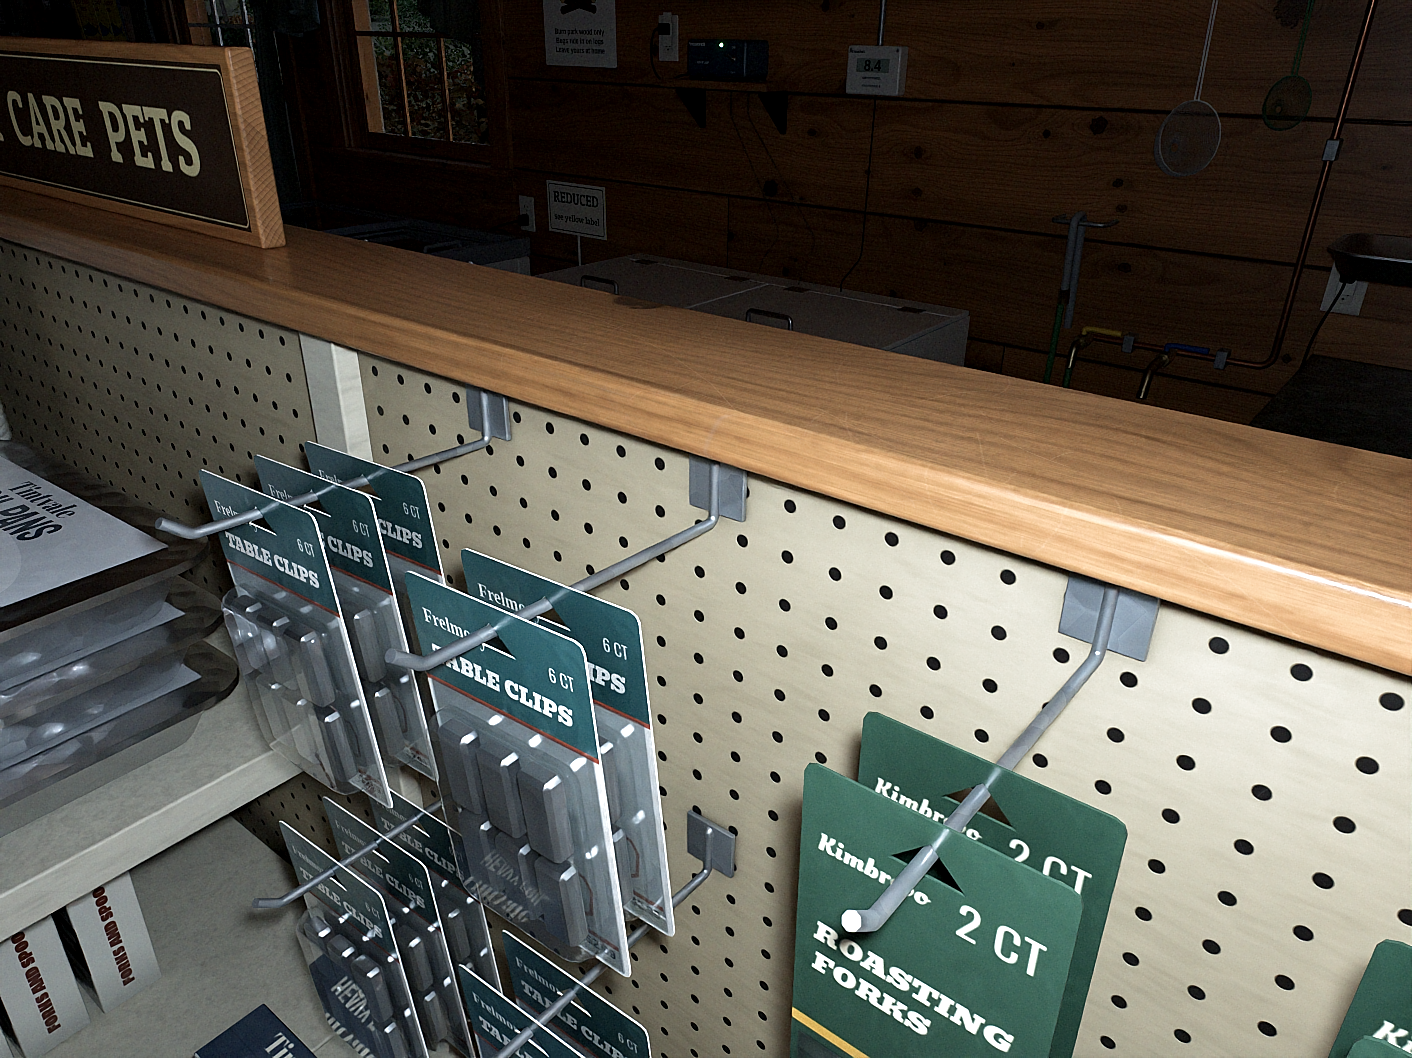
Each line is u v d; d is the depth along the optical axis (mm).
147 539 634
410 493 480
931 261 2605
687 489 481
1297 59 1988
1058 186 2347
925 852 272
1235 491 332
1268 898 368
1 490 697
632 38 2947
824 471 377
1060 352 2478
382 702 505
